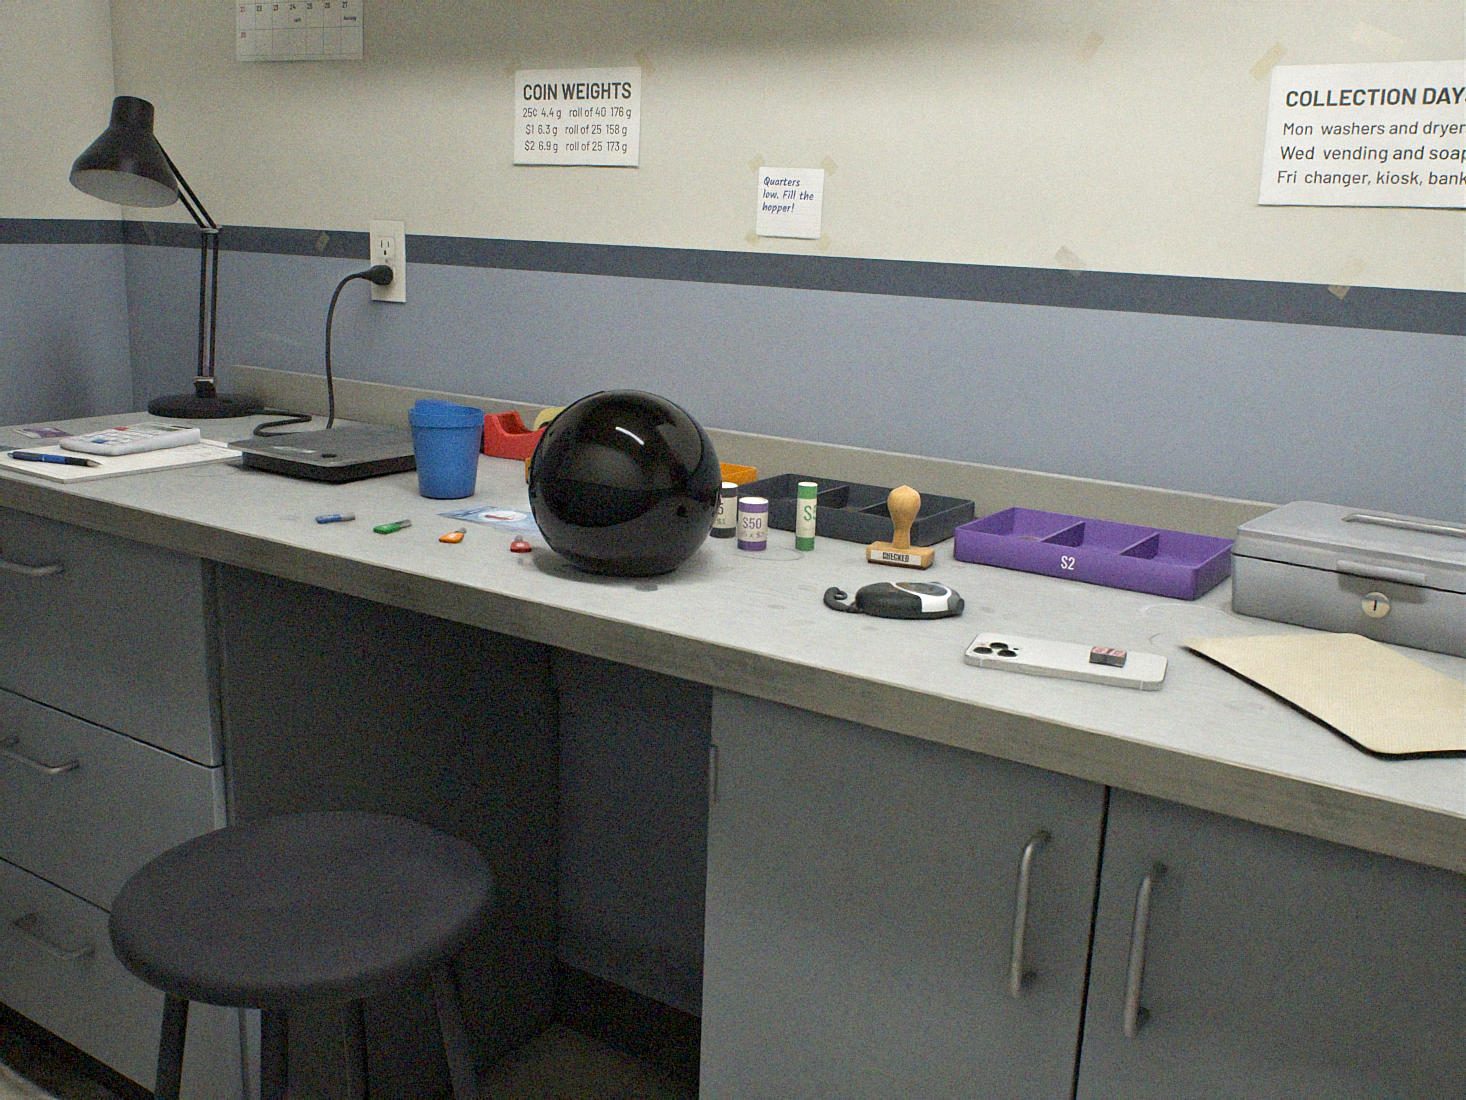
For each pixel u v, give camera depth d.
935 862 1.051
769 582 1.279
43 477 1.615
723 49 1.685
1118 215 1.461
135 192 1.945
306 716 1.629
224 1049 1.630
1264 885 0.915
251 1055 1.641
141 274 2.387
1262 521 1.217
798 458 1.706
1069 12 1.451
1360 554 1.154
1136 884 0.965
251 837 1.318
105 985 1.754
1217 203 1.405
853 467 1.667
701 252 1.754
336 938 1.143
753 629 1.132
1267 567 1.201
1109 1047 0.998
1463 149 1.276
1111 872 0.974
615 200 1.812
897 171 1.589
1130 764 0.924
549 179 1.865
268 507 1.511
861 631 1.137
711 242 1.743
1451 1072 0.870
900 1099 1.108
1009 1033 1.042
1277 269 1.385
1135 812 0.956
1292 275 1.378
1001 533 1.482
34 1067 1.975
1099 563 1.306
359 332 2.117
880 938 1.091
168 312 2.364
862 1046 1.119
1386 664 1.061
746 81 1.675
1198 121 1.400
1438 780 0.866
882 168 1.599
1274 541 1.195
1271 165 1.369
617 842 2.012
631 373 1.848
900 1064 1.102
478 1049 1.995
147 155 1.847
